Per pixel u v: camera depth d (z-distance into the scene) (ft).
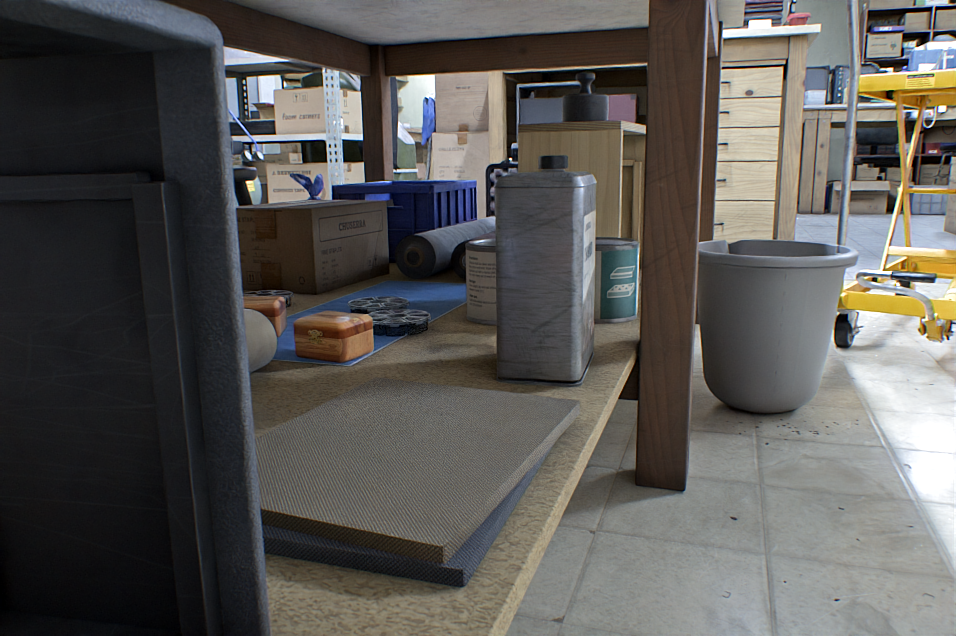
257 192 13.209
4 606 1.345
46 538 1.294
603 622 2.455
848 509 3.207
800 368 4.182
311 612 1.419
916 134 6.975
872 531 3.014
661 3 3.024
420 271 5.435
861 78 5.527
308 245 4.811
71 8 0.784
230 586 1.244
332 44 6.599
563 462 2.110
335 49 6.653
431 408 2.346
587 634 2.394
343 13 5.737
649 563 2.810
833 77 20.173
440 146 12.618
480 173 12.503
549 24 6.348
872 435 4.053
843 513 3.172
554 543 2.970
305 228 4.795
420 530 1.569
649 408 3.378
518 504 1.856
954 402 4.567
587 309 2.948
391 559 1.537
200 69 1.069
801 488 3.421
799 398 4.258
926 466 3.634
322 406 2.381
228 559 1.233
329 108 13.463
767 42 10.030
